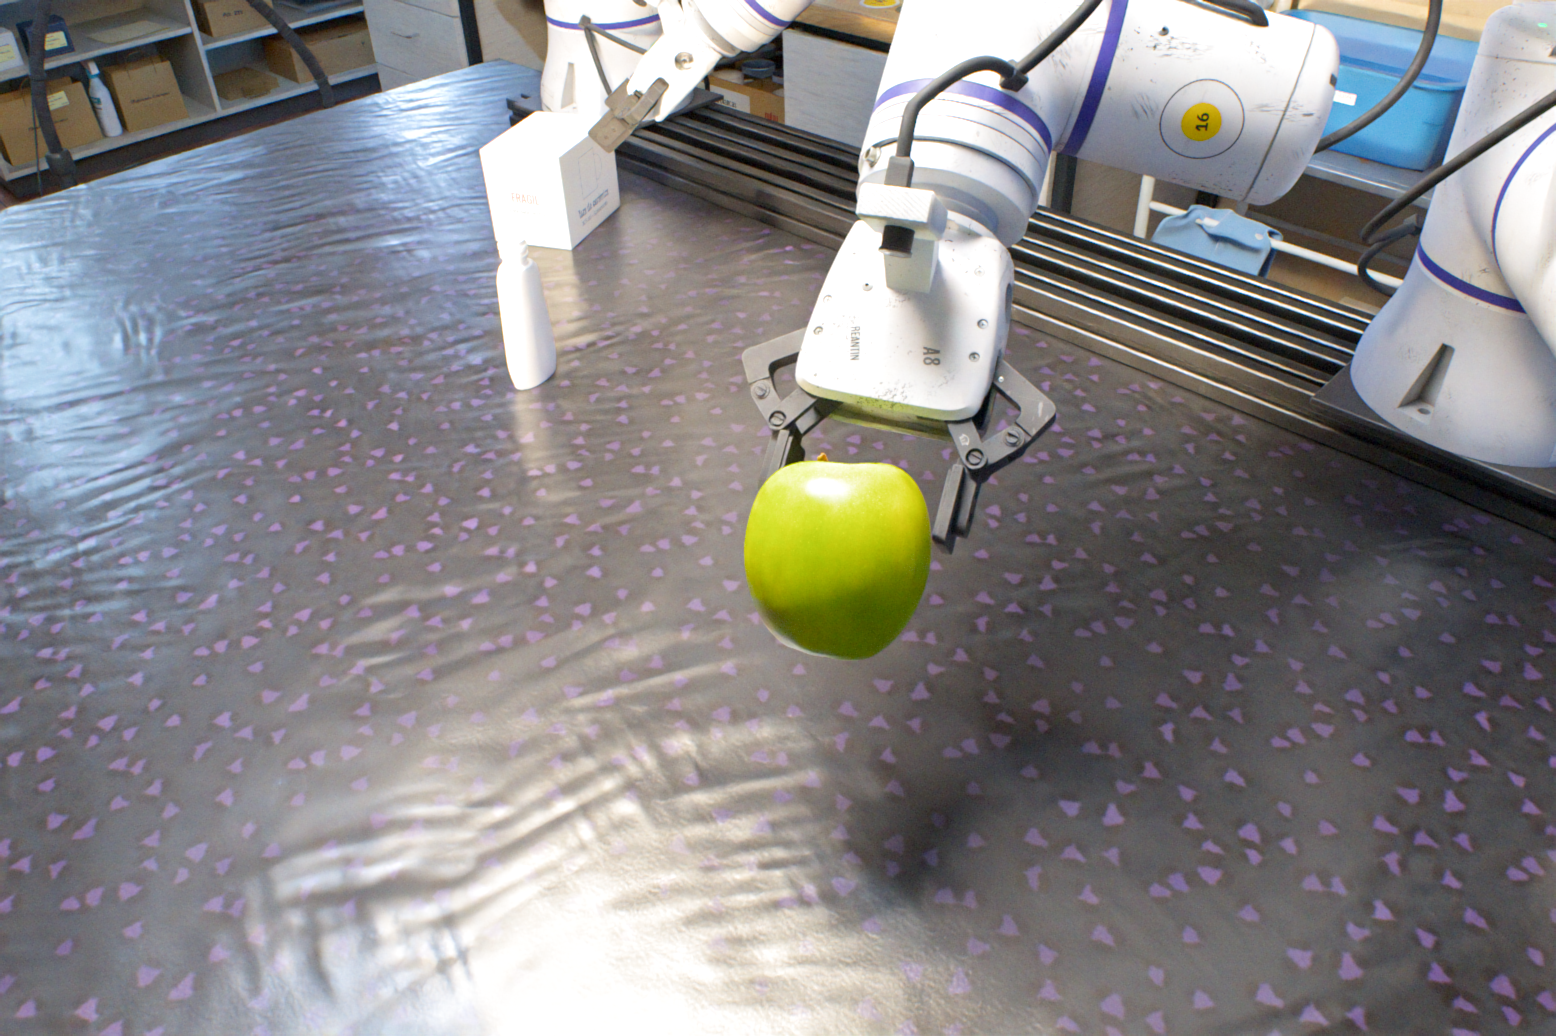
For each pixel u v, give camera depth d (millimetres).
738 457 932
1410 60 1785
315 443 967
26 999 568
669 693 729
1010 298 607
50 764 693
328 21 4456
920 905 603
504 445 956
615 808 659
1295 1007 549
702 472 917
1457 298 802
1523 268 664
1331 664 730
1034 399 576
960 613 780
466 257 1246
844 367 590
